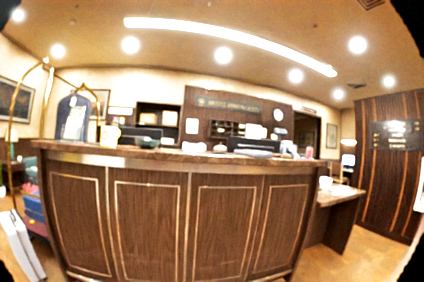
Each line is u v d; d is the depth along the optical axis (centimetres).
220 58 249.4
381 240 94.7
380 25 62.5
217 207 78.2
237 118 322.1
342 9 82.4
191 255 76.0
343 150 383.1
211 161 68.8
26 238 43.1
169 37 195.0
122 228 68.7
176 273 74.3
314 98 366.8
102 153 59.4
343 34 118.8
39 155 55.2
